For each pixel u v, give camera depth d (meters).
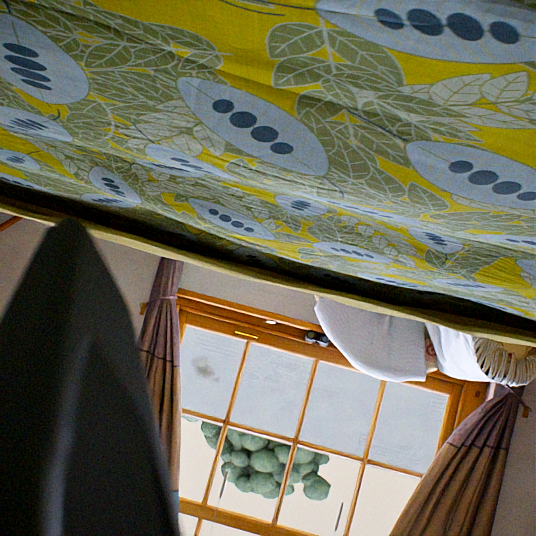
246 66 0.267
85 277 0.054
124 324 0.061
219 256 0.949
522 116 0.240
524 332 1.091
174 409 2.718
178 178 0.552
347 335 2.692
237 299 2.892
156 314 2.773
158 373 2.739
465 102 0.243
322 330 2.843
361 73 0.245
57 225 0.057
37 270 0.052
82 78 0.308
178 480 2.698
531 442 2.807
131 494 0.053
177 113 0.327
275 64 0.259
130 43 0.269
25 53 0.294
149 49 0.271
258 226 0.603
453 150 0.288
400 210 0.388
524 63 0.203
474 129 0.263
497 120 0.250
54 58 0.292
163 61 0.279
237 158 0.365
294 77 0.265
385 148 0.303
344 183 0.353
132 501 0.053
